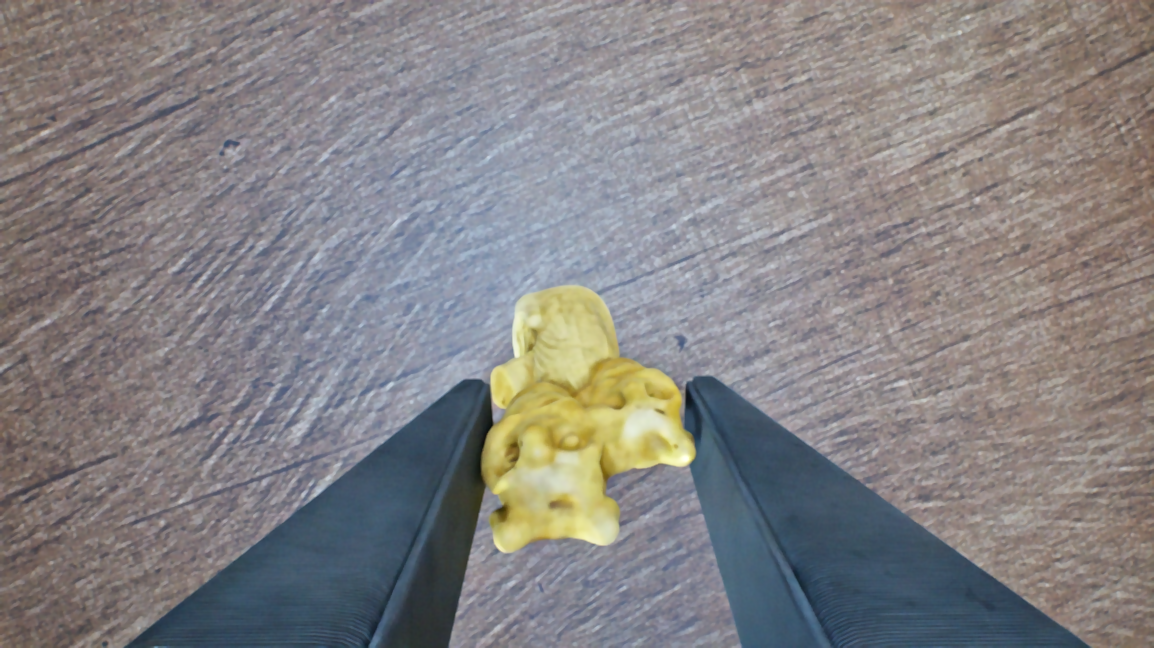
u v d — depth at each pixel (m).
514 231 0.269
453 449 0.082
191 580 0.264
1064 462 0.273
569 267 0.269
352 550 0.059
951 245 0.273
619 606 0.268
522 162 0.269
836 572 0.054
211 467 0.264
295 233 0.267
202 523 0.264
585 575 0.268
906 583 0.053
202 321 0.265
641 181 0.270
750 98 0.272
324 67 0.268
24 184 0.264
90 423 0.264
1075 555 0.273
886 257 0.273
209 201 0.266
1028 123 0.275
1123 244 0.275
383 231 0.268
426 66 0.269
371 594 0.053
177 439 0.264
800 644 0.051
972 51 0.275
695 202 0.271
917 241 0.273
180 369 0.265
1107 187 0.275
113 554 0.263
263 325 0.266
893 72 0.274
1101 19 0.276
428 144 0.268
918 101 0.274
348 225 0.267
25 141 0.264
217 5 0.267
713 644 0.269
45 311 0.264
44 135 0.265
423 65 0.269
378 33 0.269
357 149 0.268
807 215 0.272
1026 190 0.275
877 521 0.062
